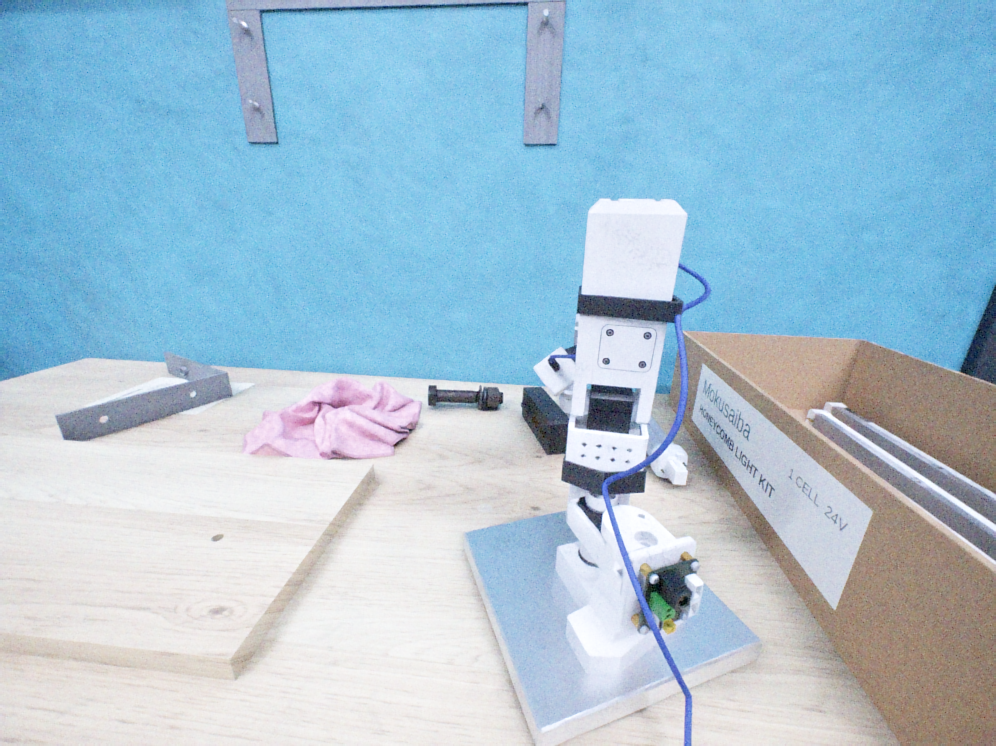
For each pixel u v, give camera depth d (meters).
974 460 0.436
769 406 0.371
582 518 0.274
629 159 0.606
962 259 0.600
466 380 0.750
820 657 0.268
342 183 0.663
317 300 0.732
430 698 0.239
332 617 0.287
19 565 0.300
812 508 0.305
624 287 0.242
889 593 0.236
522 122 0.606
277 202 0.684
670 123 0.586
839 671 0.260
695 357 0.560
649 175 0.610
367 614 0.290
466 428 0.564
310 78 0.619
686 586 0.208
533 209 0.643
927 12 0.517
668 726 0.228
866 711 0.238
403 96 0.613
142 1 0.611
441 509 0.400
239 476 0.413
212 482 0.402
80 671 0.248
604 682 0.233
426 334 0.730
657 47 0.559
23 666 0.250
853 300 0.634
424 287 0.703
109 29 0.628
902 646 0.226
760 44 0.546
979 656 0.187
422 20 0.579
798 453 0.325
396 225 0.675
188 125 0.660
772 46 0.545
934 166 0.568
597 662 0.233
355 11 0.585
